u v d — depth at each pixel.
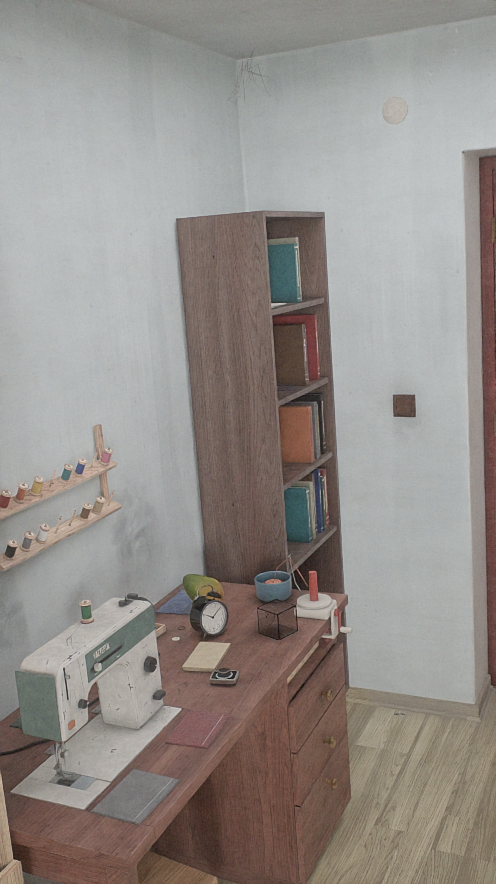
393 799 2.893
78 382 2.352
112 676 1.973
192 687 2.170
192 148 2.890
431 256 3.033
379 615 3.413
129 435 2.583
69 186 2.294
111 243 2.474
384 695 3.464
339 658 2.674
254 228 2.673
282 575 2.706
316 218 3.135
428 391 3.140
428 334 3.095
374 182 3.058
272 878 2.504
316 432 3.192
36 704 1.734
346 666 3.482
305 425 3.128
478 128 2.882
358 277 3.155
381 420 3.236
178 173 2.810
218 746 1.902
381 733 3.285
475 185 3.119
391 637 3.412
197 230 2.752
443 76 2.890
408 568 3.321
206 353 2.833
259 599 2.684
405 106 2.955
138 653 1.975
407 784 2.966
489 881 2.496
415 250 3.051
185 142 2.847
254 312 2.733
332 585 3.429
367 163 3.053
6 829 1.618
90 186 2.378
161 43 2.699
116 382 2.515
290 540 3.221
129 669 1.947
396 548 3.323
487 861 2.576
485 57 2.827
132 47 2.553
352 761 3.121
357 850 2.663
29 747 1.953
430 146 2.955
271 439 2.805
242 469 2.872
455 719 3.343
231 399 2.833
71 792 1.774
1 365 2.074
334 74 3.033
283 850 2.453
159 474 2.744
